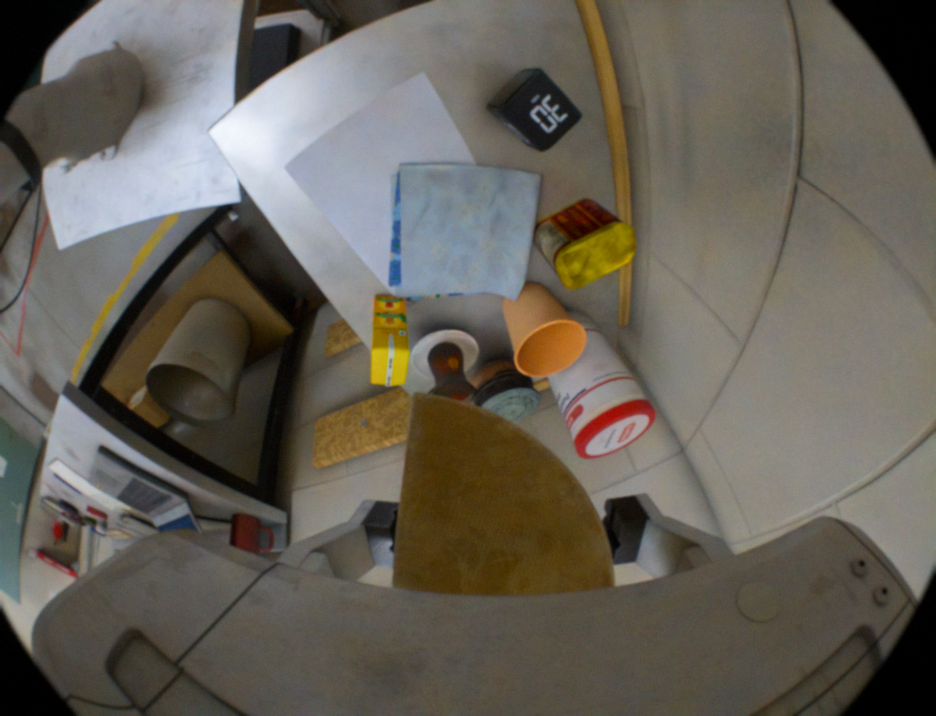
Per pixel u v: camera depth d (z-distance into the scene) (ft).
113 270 2.587
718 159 0.593
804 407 0.562
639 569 1.294
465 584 0.251
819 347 0.464
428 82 0.727
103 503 1.650
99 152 0.492
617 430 1.221
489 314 1.498
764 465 0.806
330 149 0.826
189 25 0.347
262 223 3.075
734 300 0.810
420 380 1.753
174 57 0.425
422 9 0.528
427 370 1.626
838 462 0.406
